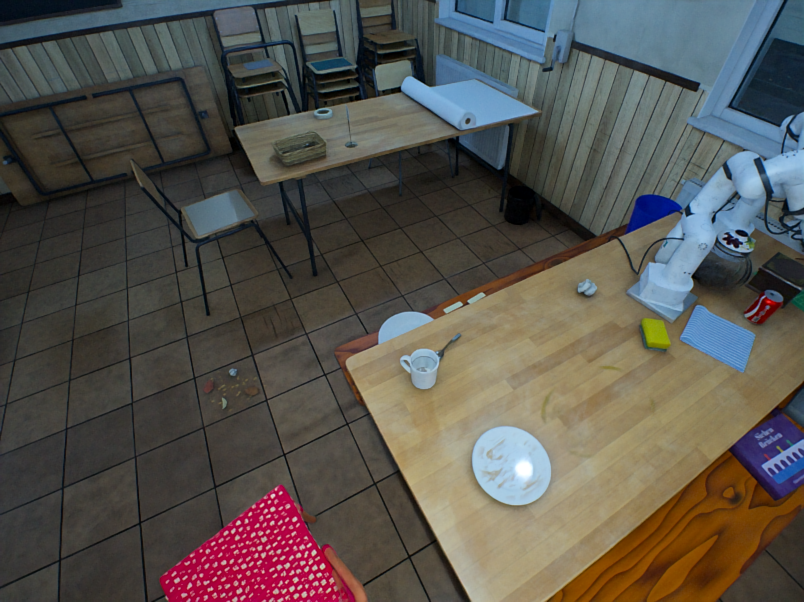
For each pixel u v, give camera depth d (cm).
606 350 116.9
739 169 98.7
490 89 269.3
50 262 260.4
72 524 149.5
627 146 216.2
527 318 125.9
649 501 87.6
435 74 357.0
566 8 217.0
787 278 123.3
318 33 332.5
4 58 257.8
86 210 303.7
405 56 345.9
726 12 153.1
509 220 283.2
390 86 296.2
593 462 94.1
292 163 195.8
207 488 159.7
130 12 276.2
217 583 101.0
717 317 124.8
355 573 139.3
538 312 127.6
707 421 100.7
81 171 316.4
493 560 80.4
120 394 190.2
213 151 356.8
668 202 187.4
